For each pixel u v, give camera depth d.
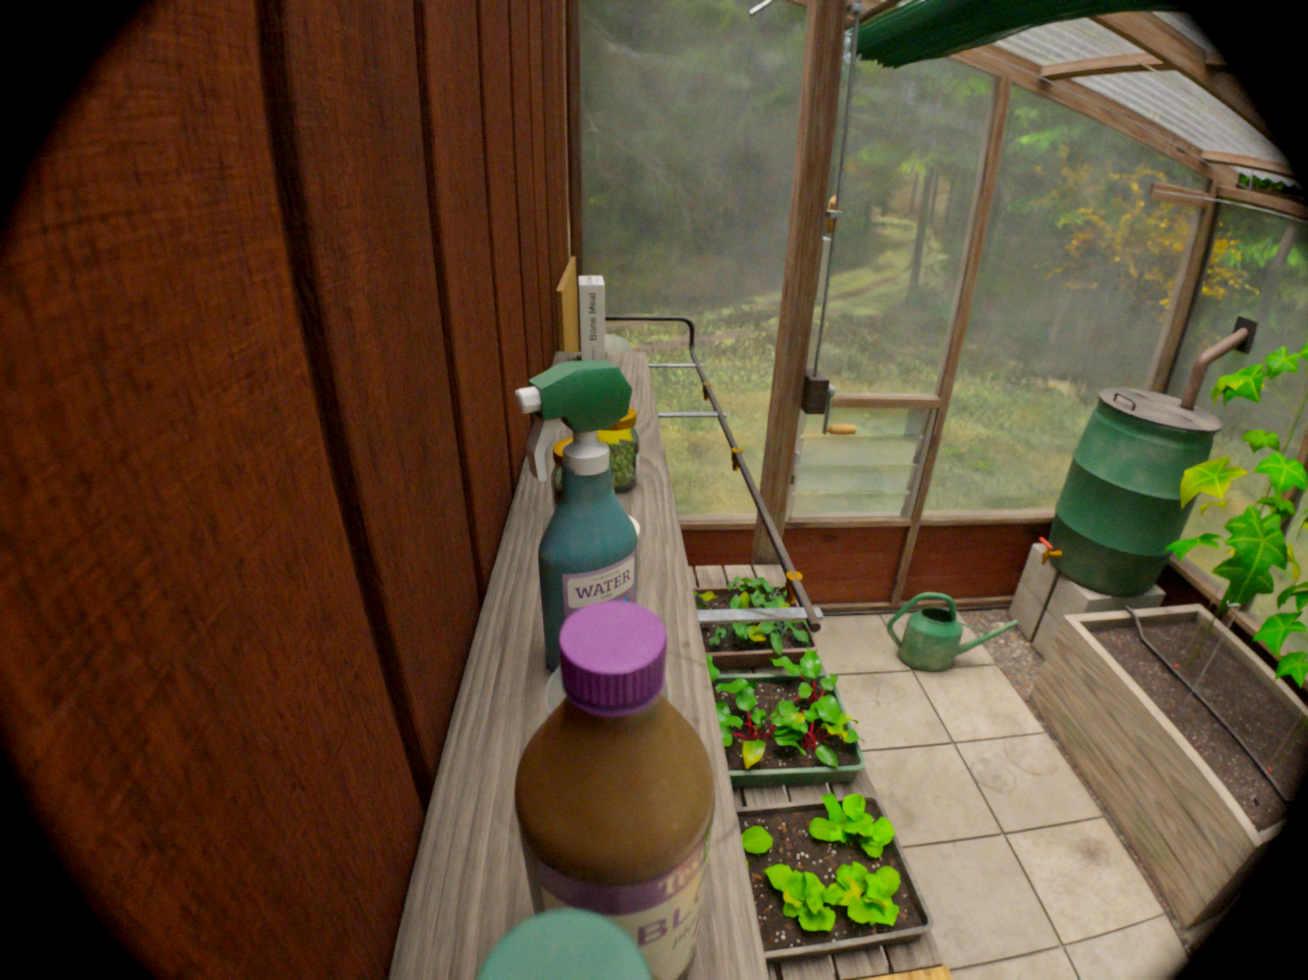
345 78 0.275
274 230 0.220
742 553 2.616
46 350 0.118
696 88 16.531
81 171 0.122
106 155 0.130
